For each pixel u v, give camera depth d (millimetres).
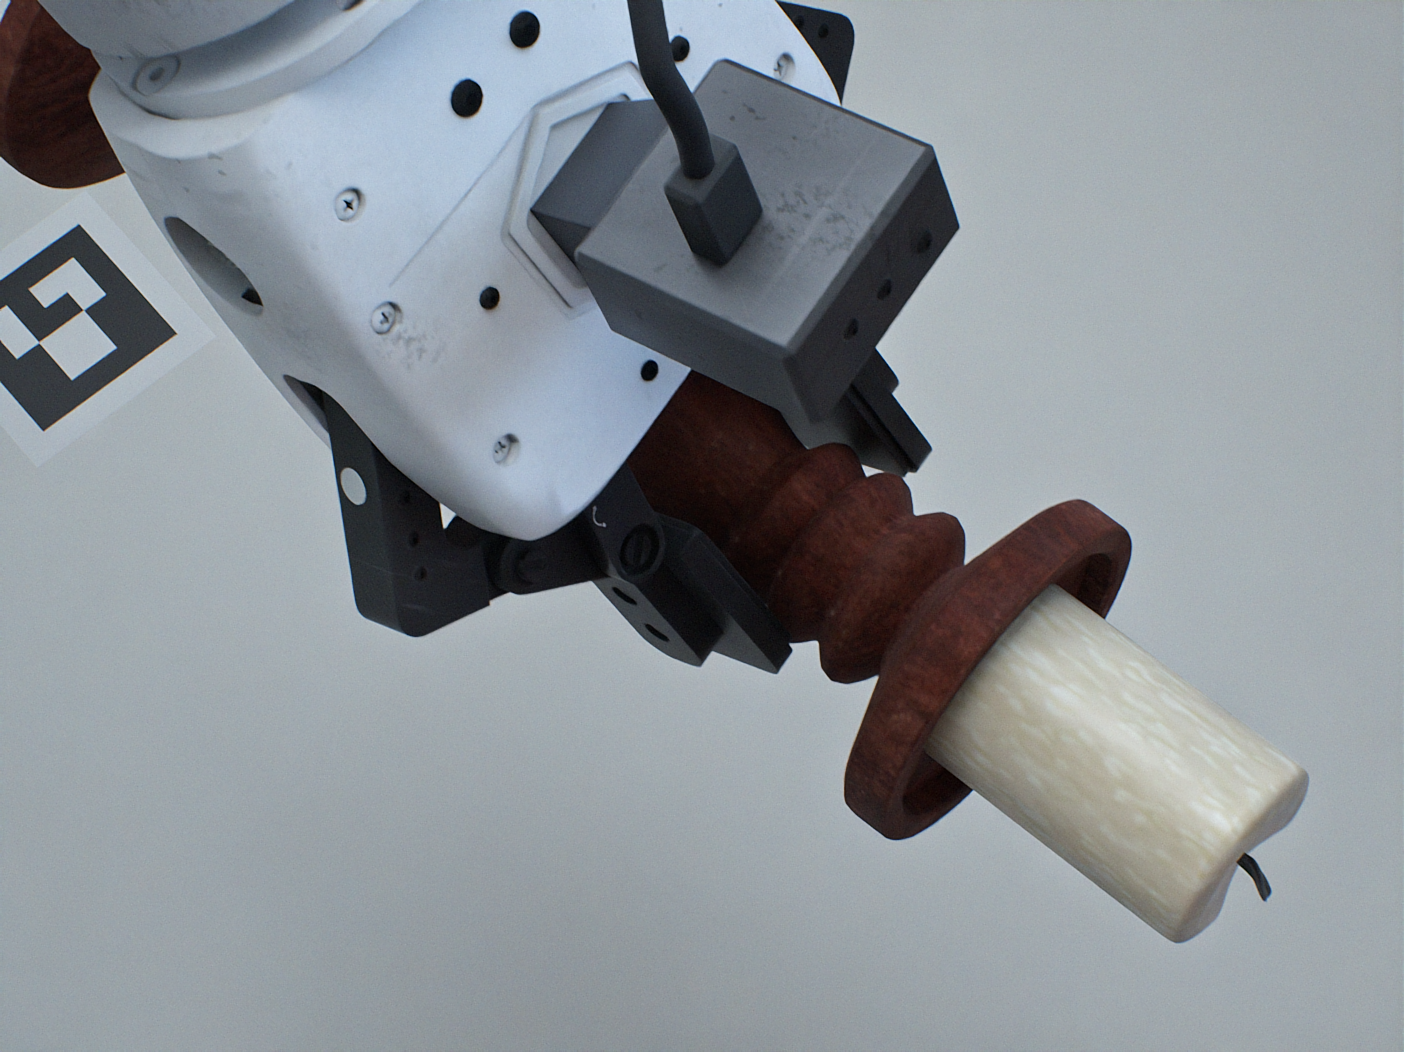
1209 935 972
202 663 1016
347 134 557
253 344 598
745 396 679
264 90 550
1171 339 1040
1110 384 1036
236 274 589
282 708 1009
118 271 1064
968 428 1032
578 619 1015
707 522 678
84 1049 974
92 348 1055
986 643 634
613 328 578
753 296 549
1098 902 976
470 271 579
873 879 982
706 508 676
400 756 1002
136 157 567
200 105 556
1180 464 1025
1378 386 1031
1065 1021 964
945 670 634
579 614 1016
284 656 1015
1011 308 1046
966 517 1022
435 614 621
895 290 562
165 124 562
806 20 646
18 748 1008
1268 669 1000
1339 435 1026
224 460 1039
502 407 591
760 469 674
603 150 581
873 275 554
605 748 1000
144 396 1049
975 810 988
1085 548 647
